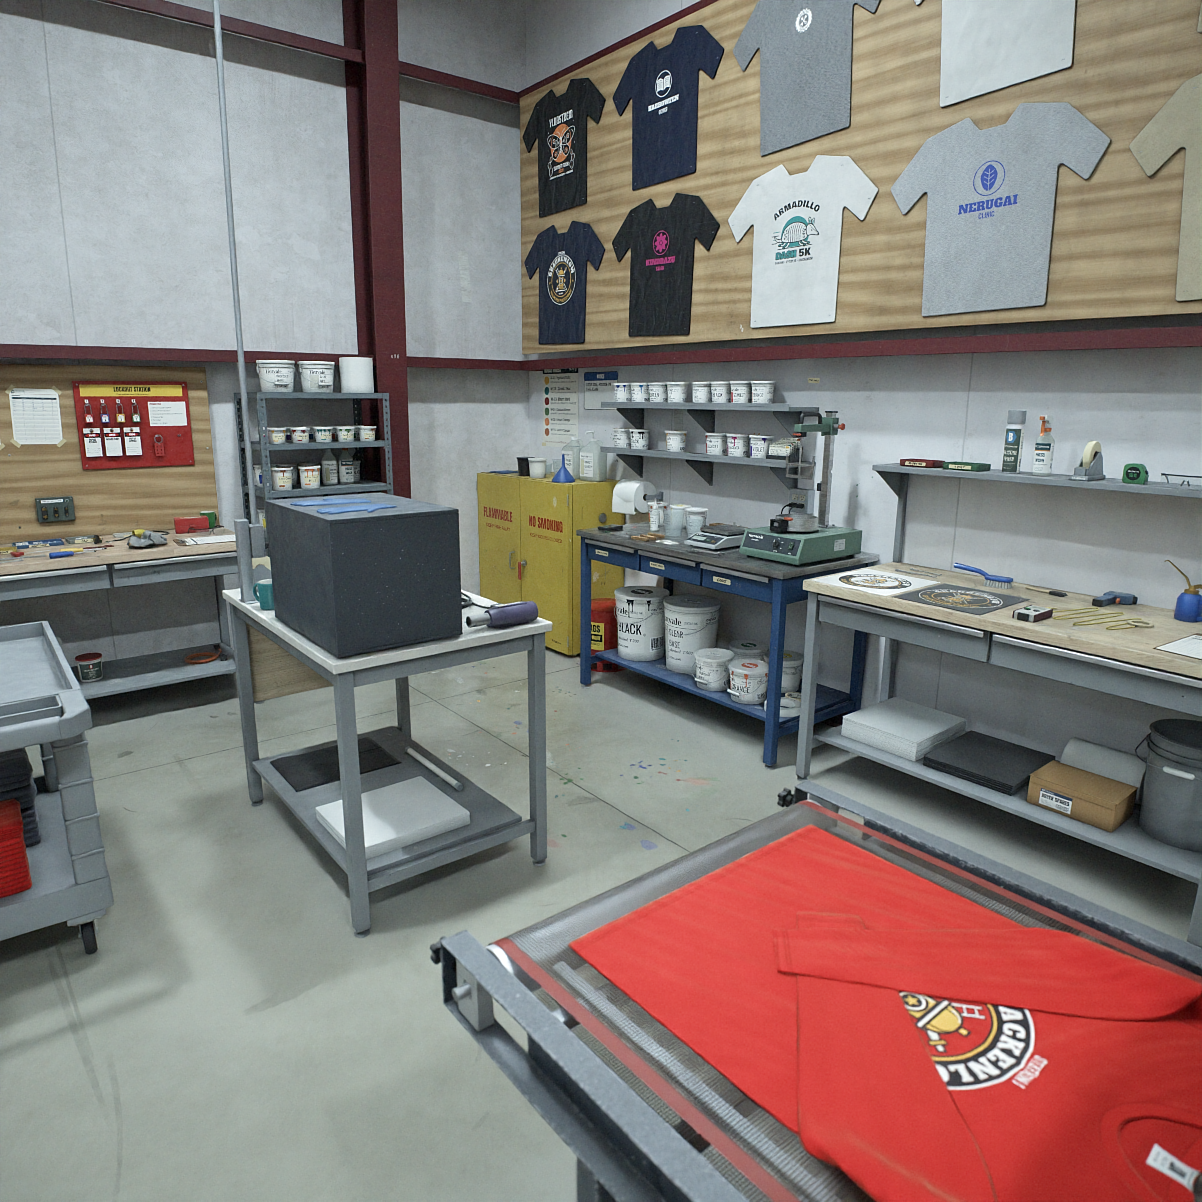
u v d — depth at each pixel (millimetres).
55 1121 1832
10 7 3771
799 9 3579
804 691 3515
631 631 4571
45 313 4105
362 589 2318
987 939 1245
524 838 3113
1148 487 2754
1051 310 2967
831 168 3576
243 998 2248
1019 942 1237
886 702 3758
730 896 1366
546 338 5379
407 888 2782
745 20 3821
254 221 4641
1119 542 3090
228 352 4507
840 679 4200
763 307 3976
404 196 5158
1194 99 2522
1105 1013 1087
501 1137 1827
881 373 3778
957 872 1444
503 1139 1822
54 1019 2146
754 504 4486
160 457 4503
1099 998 1114
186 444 4574
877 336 3766
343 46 4570
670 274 4428
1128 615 2878
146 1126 1830
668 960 1206
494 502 5698
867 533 3957
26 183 3951
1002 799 3010
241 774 3615
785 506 4162
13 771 2511
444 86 5180
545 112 5063
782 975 1175
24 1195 1650
